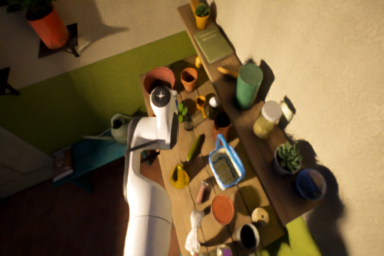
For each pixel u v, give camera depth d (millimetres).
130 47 1203
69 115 1394
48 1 744
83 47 1081
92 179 1921
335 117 467
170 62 1430
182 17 1025
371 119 387
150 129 569
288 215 550
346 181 486
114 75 1305
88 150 1585
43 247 1657
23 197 1869
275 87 664
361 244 494
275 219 898
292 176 602
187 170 995
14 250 1657
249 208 926
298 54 525
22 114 1227
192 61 1419
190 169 1032
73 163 1536
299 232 770
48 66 1076
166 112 560
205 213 925
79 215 1766
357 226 491
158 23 1165
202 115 1191
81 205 1807
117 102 1500
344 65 411
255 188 969
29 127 1323
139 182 454
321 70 469
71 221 1745
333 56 429
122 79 1358
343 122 449
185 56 1449
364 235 478
